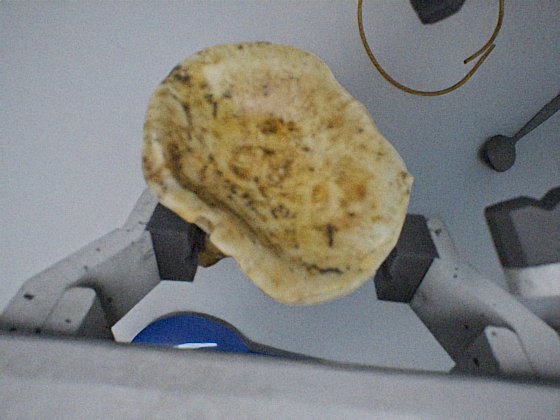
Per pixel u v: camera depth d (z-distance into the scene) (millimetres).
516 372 59
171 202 65
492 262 433
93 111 366
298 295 70
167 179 69
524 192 443
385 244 77
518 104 446
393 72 420
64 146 361
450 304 78
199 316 377
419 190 421
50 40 362
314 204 83
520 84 447
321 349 396
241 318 383
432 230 86
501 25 445
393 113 419
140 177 372
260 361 50
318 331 396
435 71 429
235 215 71
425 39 428
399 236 83
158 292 371
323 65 91
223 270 382
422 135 424
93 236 363
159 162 70
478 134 435
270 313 389
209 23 388
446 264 77
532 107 449
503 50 445
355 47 414
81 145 364
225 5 391
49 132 359
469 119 434
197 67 83
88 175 364
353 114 89
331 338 398
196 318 364
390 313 410
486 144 437
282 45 88
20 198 353
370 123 89
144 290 86
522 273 56
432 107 427
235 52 85
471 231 430
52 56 362
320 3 409
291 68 88
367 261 77
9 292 349
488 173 436
